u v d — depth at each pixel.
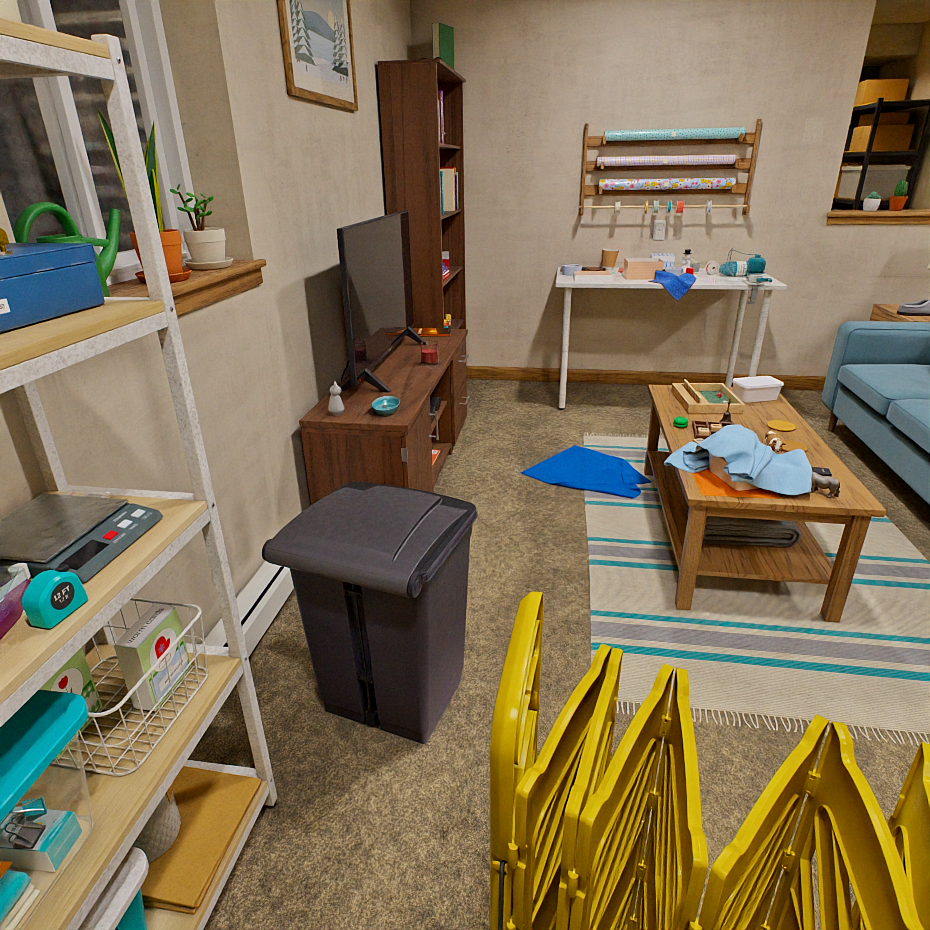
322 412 2.273
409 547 1.384
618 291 4.008
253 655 1.928
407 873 1.327
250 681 1.312
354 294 2.269
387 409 2.202
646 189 3.674
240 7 1.762
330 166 2.483
